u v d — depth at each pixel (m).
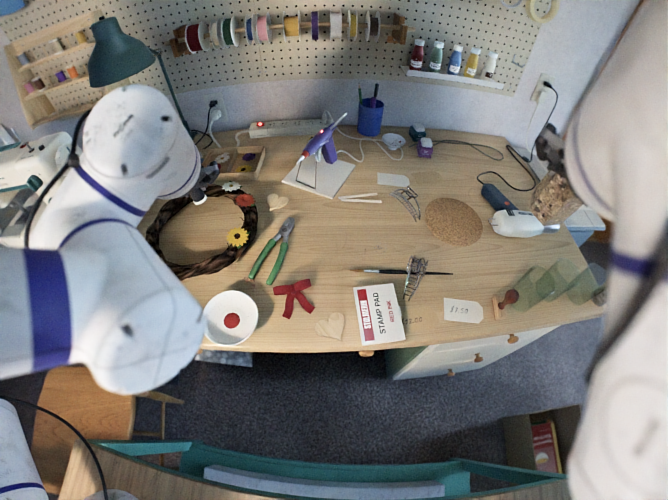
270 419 1.026
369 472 0.790
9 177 0.414
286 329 0.499
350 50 0.692
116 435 0.587
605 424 0.071
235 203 0.654
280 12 0.594
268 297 0.536
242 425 1.005
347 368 1.161
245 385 1.108
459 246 0.606
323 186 0.708
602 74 0.081
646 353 0.059
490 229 0.639
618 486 0.057
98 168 0.206
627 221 0.071
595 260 1.475
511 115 0.861
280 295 0.539
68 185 0.204
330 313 0.518
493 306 0.516
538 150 0.244
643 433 0.054
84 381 0.667
